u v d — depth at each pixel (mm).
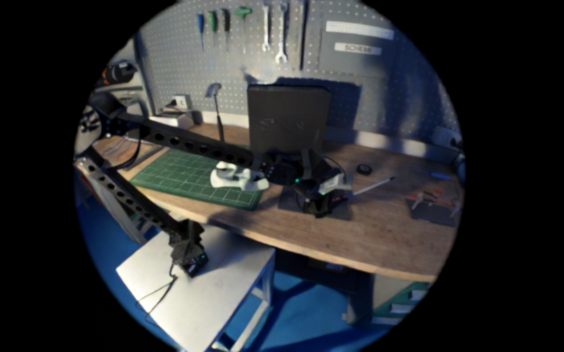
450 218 522
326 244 482
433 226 514
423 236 487
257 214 568
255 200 616
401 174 756
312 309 1052
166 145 307
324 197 480
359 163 825
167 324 420
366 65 689
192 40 892
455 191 654
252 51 842
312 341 898
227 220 548
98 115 224
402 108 764
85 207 1631
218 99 1068
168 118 1053
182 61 987
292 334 936
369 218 555
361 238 494
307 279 1057
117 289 1055
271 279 790
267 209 586
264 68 877
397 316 668
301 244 482
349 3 587
